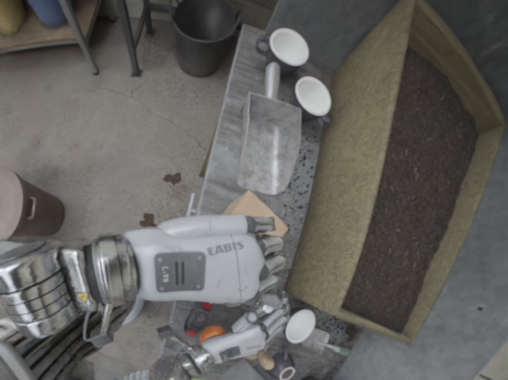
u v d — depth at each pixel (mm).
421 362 225
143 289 141
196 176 986
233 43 551
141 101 771
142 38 553
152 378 299
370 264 228
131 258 121
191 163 953
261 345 291
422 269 220
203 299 152
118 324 810
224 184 309
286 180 269
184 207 1067
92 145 893
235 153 281
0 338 313
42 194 794
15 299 91
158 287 137
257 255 125
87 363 1542
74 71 639
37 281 96
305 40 137
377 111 115
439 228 179
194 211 425
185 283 138
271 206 320
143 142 898
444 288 194
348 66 132
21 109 719
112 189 1022
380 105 108
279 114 210
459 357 150
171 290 141
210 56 518
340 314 227
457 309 165
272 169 285
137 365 1526
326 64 162
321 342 432
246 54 180
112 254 112
